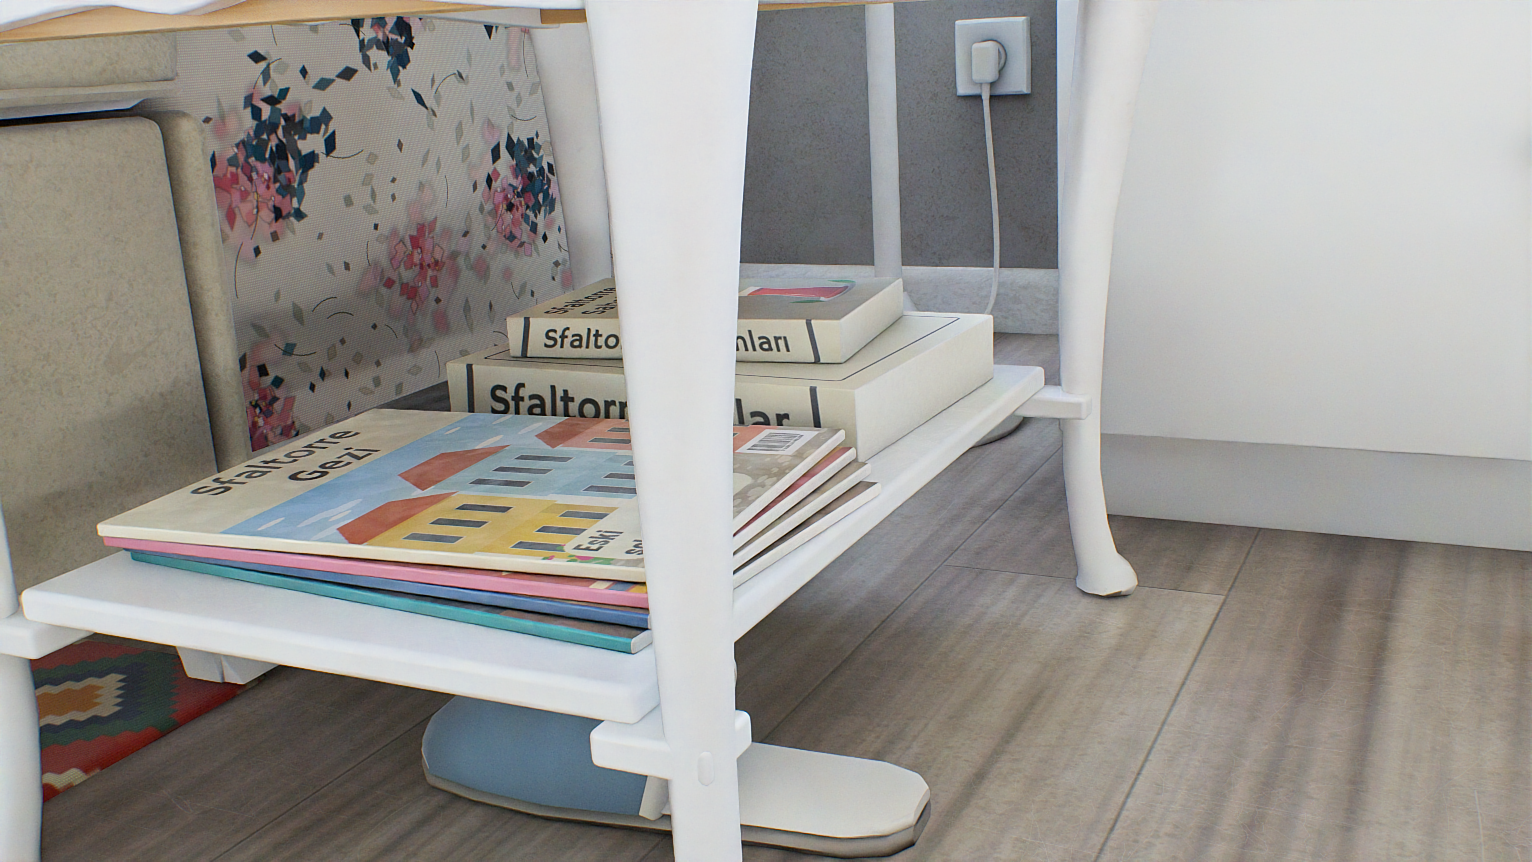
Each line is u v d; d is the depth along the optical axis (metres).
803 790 0.712
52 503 0.771
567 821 0.729
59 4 0.531
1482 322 0.920
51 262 0.762
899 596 0.993
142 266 0.814
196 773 0.802
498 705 0.753
